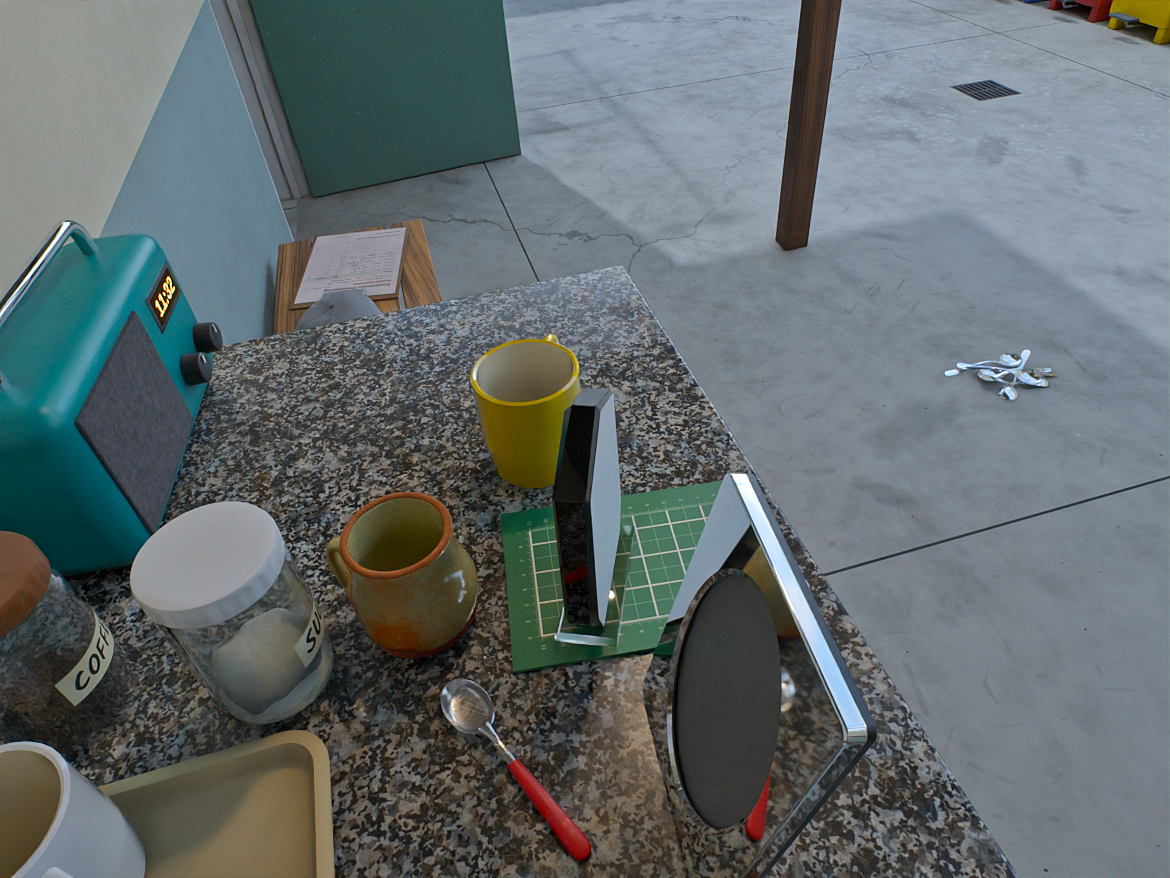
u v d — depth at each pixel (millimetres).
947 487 1692
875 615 1461
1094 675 1341
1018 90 3439
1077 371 1958
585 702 457
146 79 1182
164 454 577
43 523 495
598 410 407
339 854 402
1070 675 1344
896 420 1865
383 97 2920
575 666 475
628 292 797
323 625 461
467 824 409
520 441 551
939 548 1569
